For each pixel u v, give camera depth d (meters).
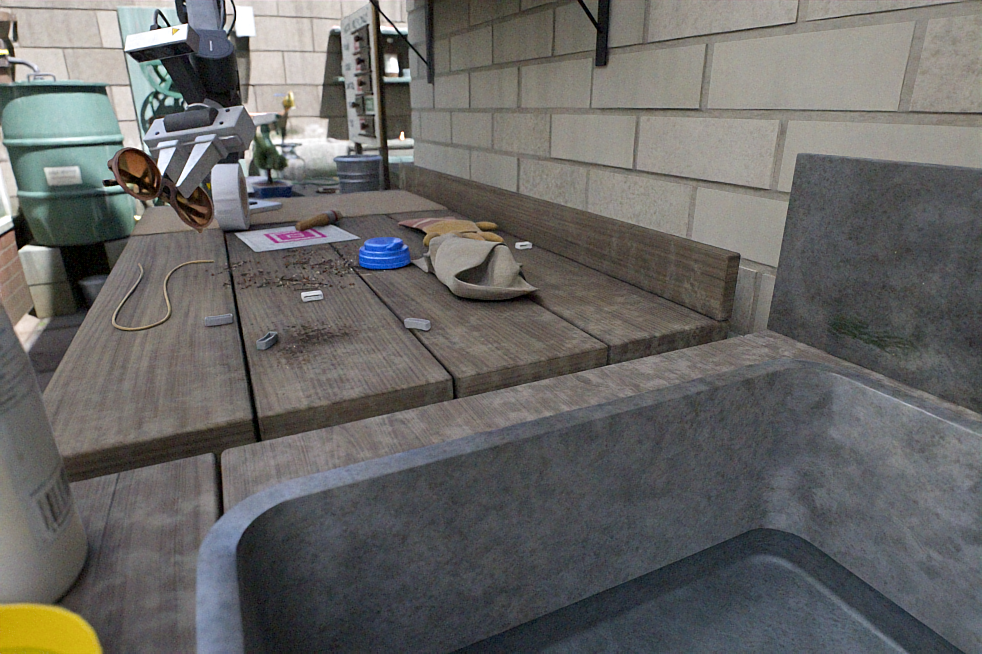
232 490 0.315
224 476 0.330
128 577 0.256
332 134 3.924
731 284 0.576
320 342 0.541
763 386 0.444
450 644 0.379
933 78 0.422
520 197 0.930
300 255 0.858
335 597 0.331
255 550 0.289
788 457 0.472
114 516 0.295
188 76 0.754
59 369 0.486
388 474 0.324
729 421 0.438
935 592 0.387
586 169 0.845
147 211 1.232
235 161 1.163
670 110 0.675
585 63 0.806
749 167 0.583
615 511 0.411
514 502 0.369
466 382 0.479
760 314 0.599
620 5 0.719
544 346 0.531
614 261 0.730
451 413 0.395
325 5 3.648
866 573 0.432
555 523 0.389
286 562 0.308
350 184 1.545
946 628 0.382
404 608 0.354
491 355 0.512
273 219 1.119
